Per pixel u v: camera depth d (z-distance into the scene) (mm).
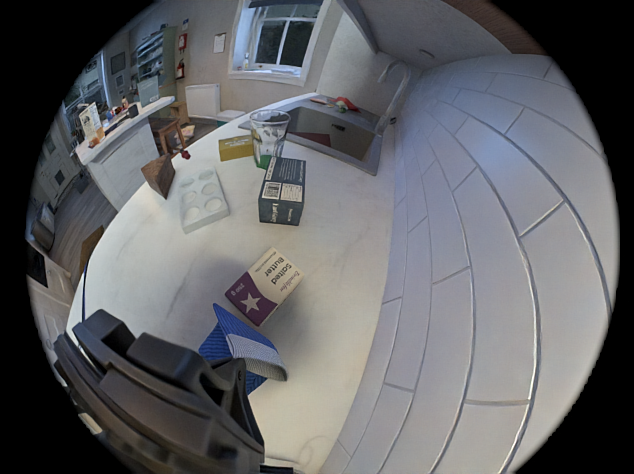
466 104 170
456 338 109
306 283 272
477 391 56
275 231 302
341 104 761
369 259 326
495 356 61
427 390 101
